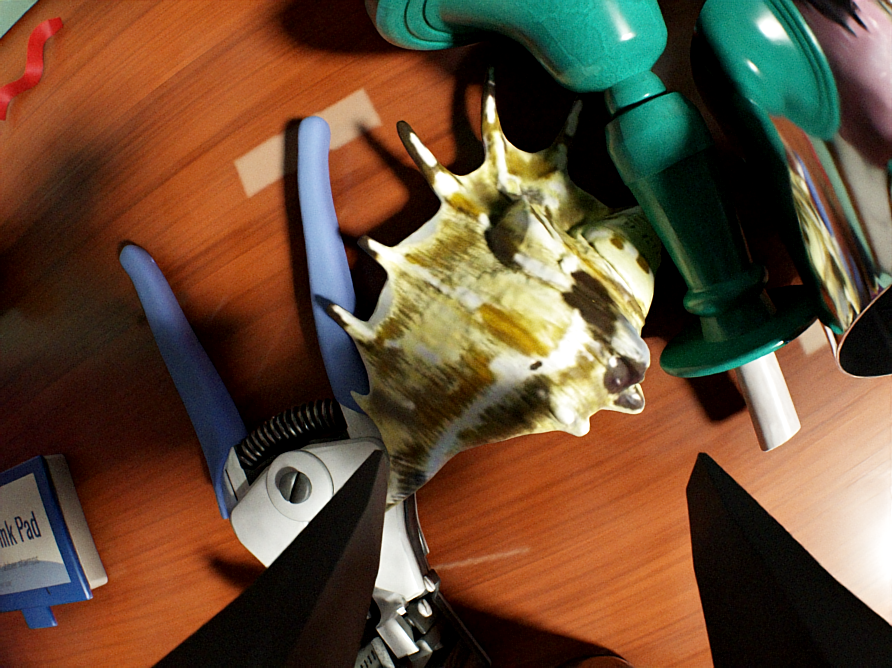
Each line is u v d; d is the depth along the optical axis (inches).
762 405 5.82
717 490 3.65
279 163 8.20
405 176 7.80
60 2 9.76
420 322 6.47
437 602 7.05
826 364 6.54
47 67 9.60
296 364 7.93
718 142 7.00
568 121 7.09
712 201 5.38
